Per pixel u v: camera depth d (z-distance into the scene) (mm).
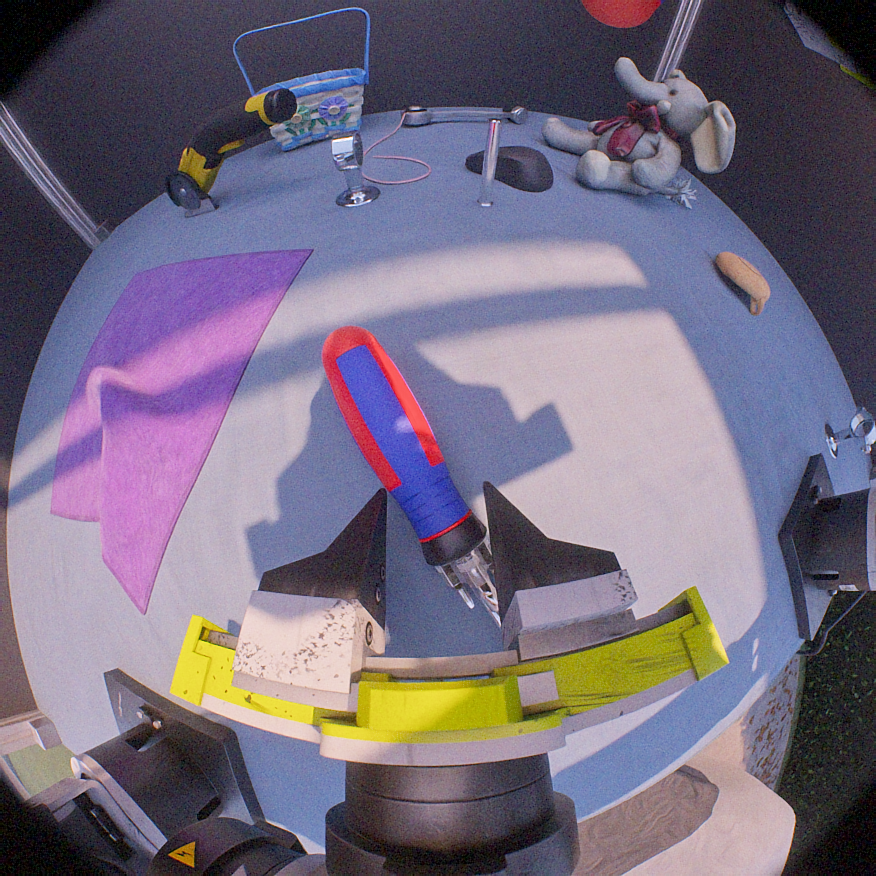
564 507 147
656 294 200
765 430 164
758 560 131
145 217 288
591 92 331
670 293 202
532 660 69
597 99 348
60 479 136
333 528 142
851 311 154
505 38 221
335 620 69
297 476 150
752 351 190
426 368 170
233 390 163
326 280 193
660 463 154
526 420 161
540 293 191
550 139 285
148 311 192
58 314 225
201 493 145
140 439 140
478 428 159
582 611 67
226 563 133
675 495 148
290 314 184
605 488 150
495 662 70
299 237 213
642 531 142
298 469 151
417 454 117
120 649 101
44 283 176
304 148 304
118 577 119
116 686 78
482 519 145
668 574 134
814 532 116
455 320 181
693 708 100
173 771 52
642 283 203
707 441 159
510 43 232
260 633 63
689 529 142
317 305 186
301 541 140
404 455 116
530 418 162
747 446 159
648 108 152
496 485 150
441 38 220
